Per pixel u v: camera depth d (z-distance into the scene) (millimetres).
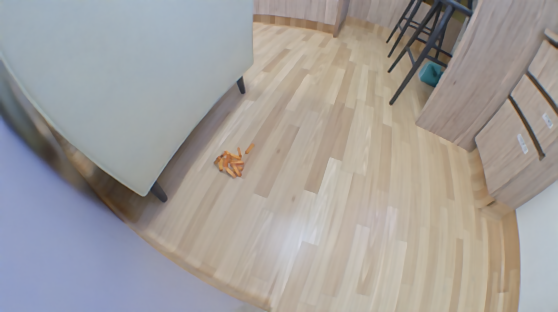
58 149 417
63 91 142
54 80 117
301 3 1226
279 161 693
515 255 409
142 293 128
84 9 107
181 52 388
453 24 1147
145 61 298
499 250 509
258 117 806
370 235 566
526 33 228
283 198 619
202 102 562
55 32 78
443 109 723
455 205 633
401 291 467
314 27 1413
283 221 579
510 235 485
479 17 337
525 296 252
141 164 392
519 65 344
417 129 852
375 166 710
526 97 348
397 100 966
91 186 458
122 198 558
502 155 496
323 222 584
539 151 301
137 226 501
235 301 328
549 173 282
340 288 478
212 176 643
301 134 768
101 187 564
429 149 787
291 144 738
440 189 672
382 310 438
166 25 302
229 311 239
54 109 135
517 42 288
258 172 664
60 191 158
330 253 533
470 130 719
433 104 732
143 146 383
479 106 604
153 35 284
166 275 245
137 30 240
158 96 378
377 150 753
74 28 110
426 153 771
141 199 568
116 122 285
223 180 638
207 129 757
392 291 468
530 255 321
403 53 956
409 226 585
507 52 351
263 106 846
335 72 1055
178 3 295
